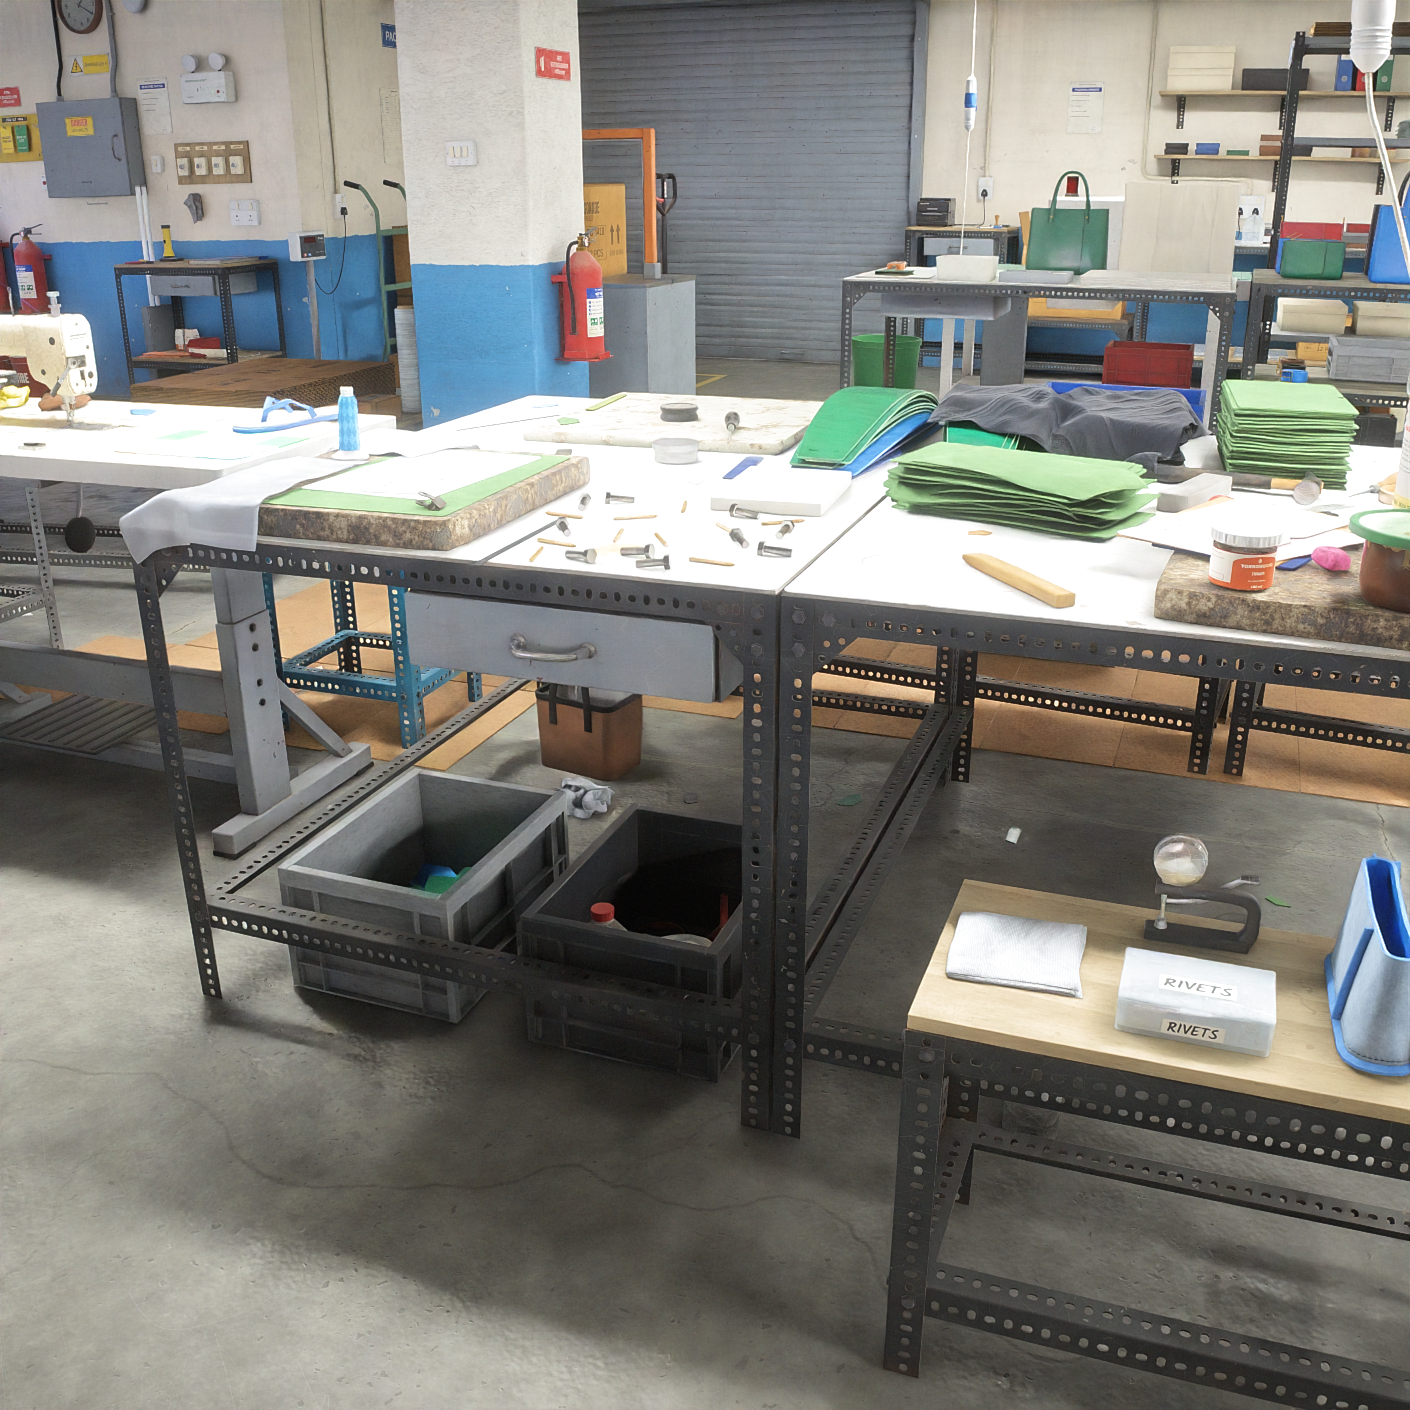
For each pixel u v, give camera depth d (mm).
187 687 2591
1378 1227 1472
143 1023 2077
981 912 1453
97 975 2202
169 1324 1521
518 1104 1898
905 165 8588
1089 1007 1307
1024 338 6449
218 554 1837
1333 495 2022
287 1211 1696
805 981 1879
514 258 5284
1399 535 1334
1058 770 2946
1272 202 7957
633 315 5931
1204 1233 1649
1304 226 4739
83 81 7478
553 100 5260
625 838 2247
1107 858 2568
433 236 5372
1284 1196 1525
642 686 1673
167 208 7569
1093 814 2744
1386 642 1366
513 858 2208
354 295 7835
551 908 2007
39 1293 1560
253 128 7208
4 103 7712
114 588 4289
